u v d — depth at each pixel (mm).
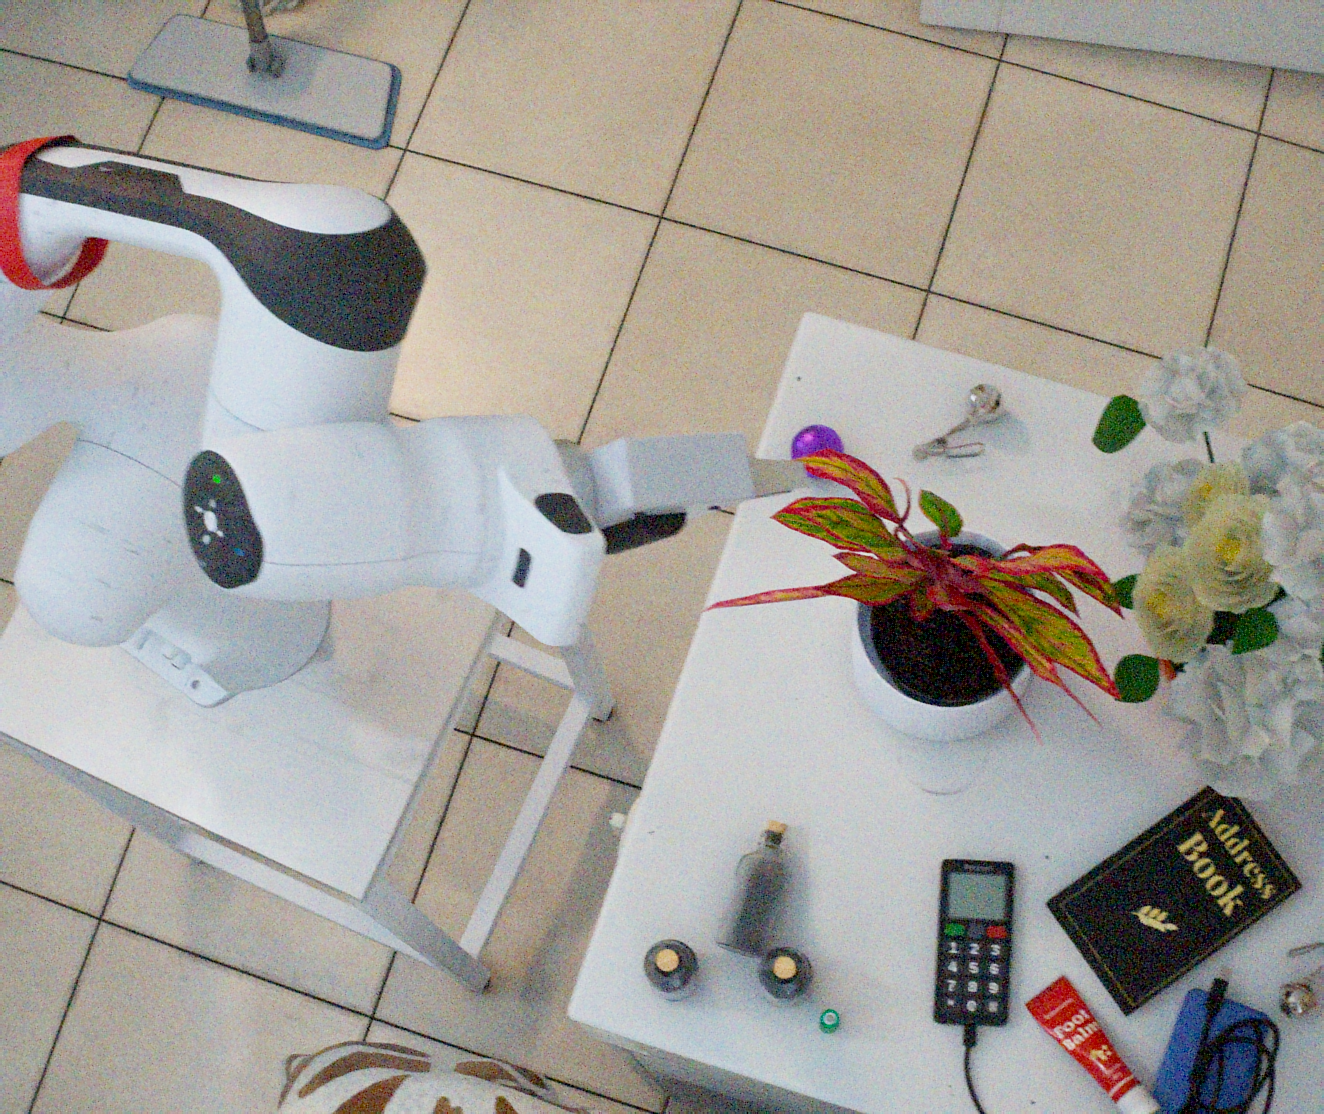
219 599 1637
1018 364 2655
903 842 1608
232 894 2506
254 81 2817
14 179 1091
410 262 1067
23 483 2682
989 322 2674
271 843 1774
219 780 1793
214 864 2382
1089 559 1426
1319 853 1586
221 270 1063
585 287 2719
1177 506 1477
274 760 1795
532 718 2552
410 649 1819
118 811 2190
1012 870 1583
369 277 1045
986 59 2790
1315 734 1416
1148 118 2751
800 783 1627
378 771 1788
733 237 2730
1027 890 1592
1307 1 2594
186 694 1808
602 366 2685
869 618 1658
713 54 2813
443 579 1079
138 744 1806
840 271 2706
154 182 1080
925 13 2776
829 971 1582
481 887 2494
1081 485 1686
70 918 2507
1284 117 2742
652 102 2796
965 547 1580
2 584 2641
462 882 2497
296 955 2480
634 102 2797
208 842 2390
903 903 1594
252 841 1775
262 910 2499
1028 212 2718
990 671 1557
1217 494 1437
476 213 2760
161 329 1500
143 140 2826
